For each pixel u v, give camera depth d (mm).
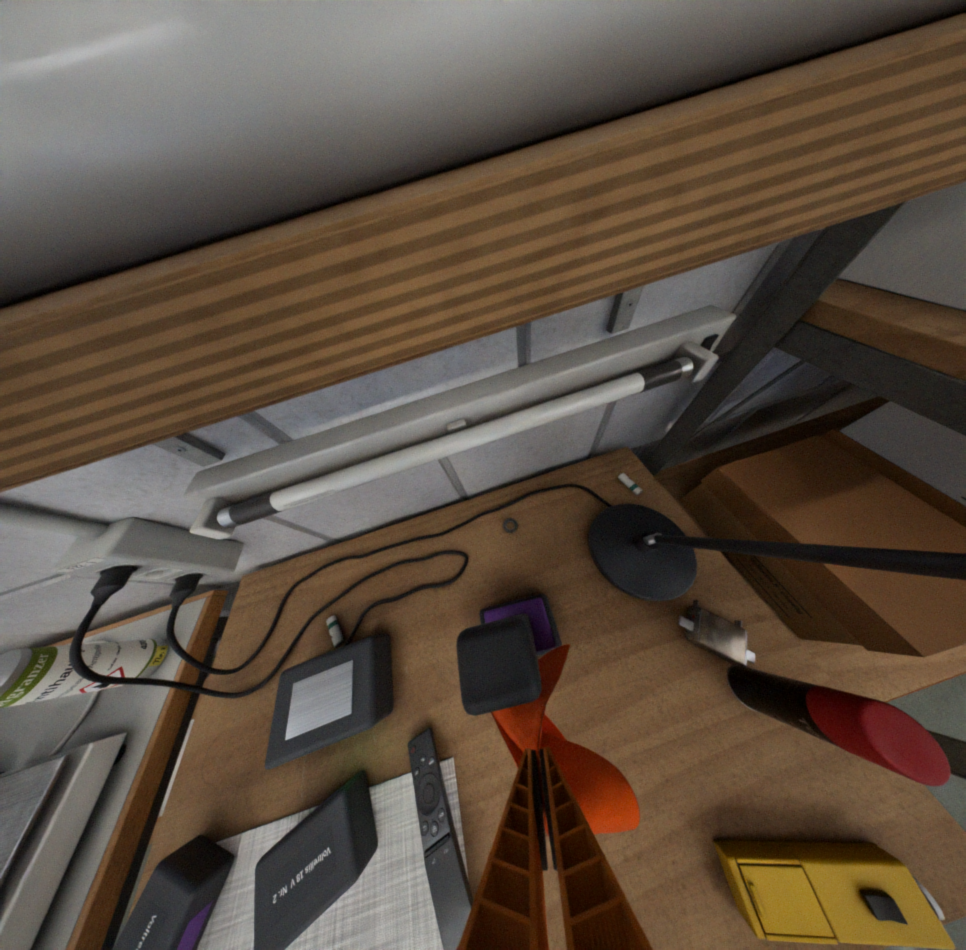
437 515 496
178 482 286
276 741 292
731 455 632
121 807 324
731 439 707
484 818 267
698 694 292
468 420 284
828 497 399
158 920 237
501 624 113
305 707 306
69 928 273
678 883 226
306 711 303
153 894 248
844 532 368
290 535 451
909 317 210
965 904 199
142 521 312
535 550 422
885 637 311
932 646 288
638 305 268
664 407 457
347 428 275
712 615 310
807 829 230
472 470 446
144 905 245
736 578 350
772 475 435
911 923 189
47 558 324
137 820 326
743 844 228
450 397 275
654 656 318
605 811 103
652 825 246
